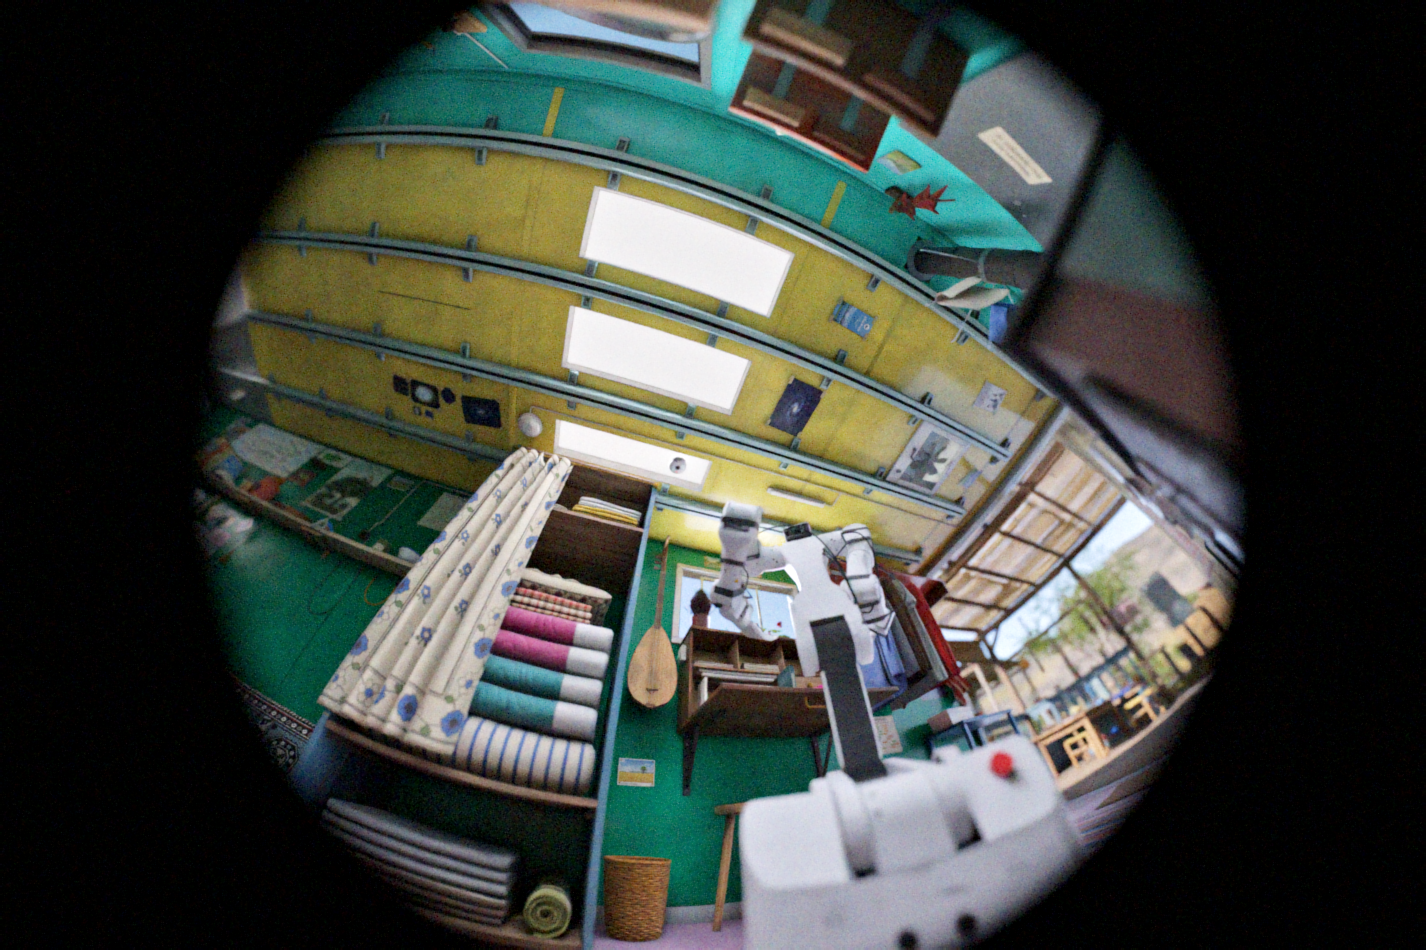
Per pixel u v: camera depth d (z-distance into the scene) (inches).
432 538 59.01
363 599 42.79
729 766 46.64
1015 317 12.70
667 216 46.58
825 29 10.87
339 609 39.08
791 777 47.34
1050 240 10.58
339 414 55.49
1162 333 6.46
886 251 47.73
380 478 63.29
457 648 28.68
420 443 64.32
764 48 12.57
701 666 54.27
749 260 51.25
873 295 52.19
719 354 60.72
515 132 33.02
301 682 27.70
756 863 13.07
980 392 62.80
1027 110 12.24
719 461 71.04
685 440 67.78
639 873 24.99
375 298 45.11
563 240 45.15
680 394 64.88
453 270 45.20
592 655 37.53
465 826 26.77
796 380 61.06
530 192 40.03
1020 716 130.52
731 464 71.61
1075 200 8.95
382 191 34.56
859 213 44.37
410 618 28.96
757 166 40.47
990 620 181.46
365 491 58.68
